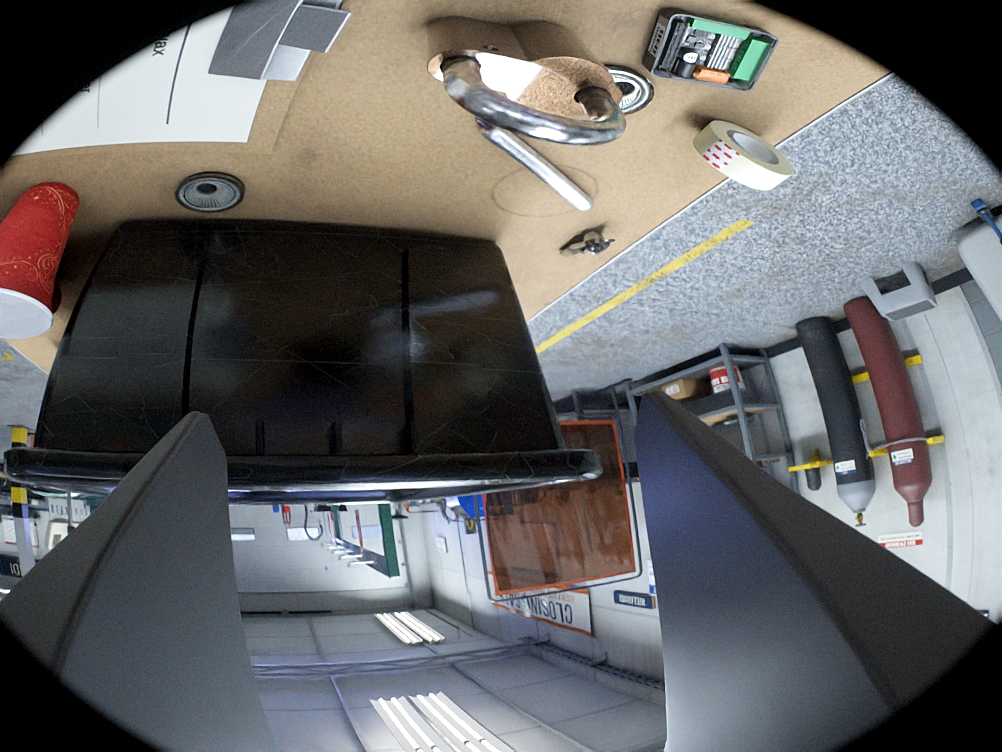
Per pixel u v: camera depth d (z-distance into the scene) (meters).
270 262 0.280
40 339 0.408
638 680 3.567
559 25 0.144
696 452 0.060
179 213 0.264
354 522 9.564
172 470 0.057
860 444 2.177
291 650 5.930
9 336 0.203
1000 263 1.119
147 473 0.053
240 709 0.052
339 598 8.901
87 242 0.264
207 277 0.260
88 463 0.177
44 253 0.182
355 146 0.234
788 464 2.774
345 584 9.015
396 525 9.849
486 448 0.272
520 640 5.582
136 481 0.052
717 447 0.060
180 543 0.055
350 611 8.869
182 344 0.231
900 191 1.125
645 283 1.956
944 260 1.606
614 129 0.132
